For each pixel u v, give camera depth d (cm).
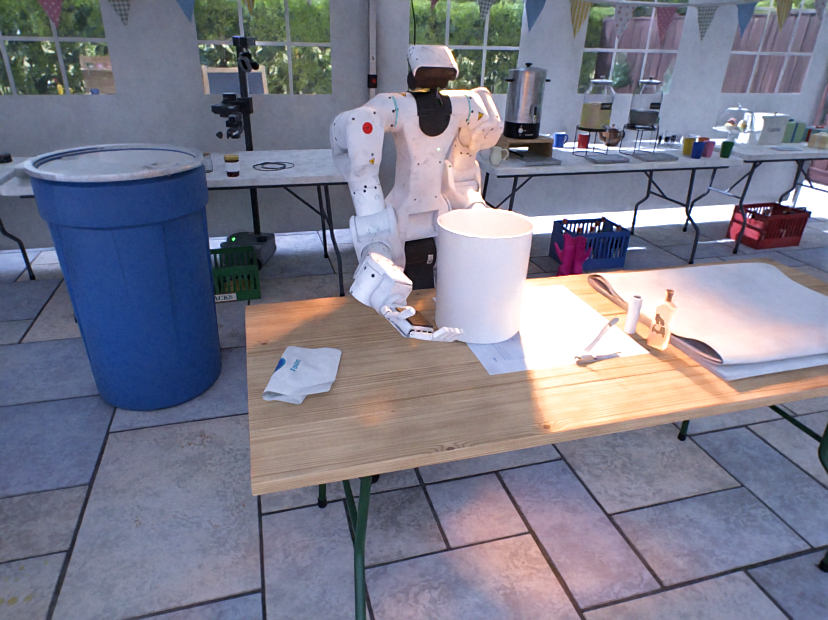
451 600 155.9
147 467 200.8
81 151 223.5
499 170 321.9
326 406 112.1
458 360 129.2
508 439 104.1
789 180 507.1
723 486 198.6
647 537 177.3
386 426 106.8
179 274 213.5
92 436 215.4
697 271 171.6
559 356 131.8
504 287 129.1
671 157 352.9
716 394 119.0
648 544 174.8
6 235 322.4
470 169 191.3
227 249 344.3
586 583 161.8
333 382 119.9
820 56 459.3
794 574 166.1
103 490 190.3
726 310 152.8
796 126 425.5
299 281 354.8
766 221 418.9
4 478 194.3
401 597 156.4
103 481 194.1
